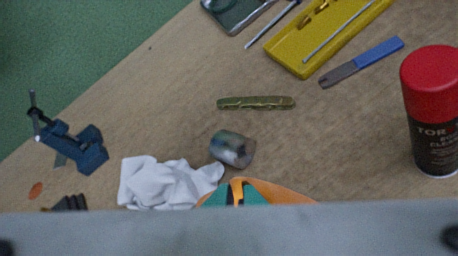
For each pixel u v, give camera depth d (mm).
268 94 511
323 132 435
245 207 61
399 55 442
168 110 598
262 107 496
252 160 463
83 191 591
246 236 53
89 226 58
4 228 58
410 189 354
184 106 584
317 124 445
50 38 674
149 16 735
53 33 671
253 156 463
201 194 434
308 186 407
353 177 388
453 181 340
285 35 552
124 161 490
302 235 53
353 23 502
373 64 453
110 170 587
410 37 448
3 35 635
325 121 442
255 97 497
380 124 406
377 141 397
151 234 55
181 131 556
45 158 698
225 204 106
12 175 723
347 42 488
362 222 55
